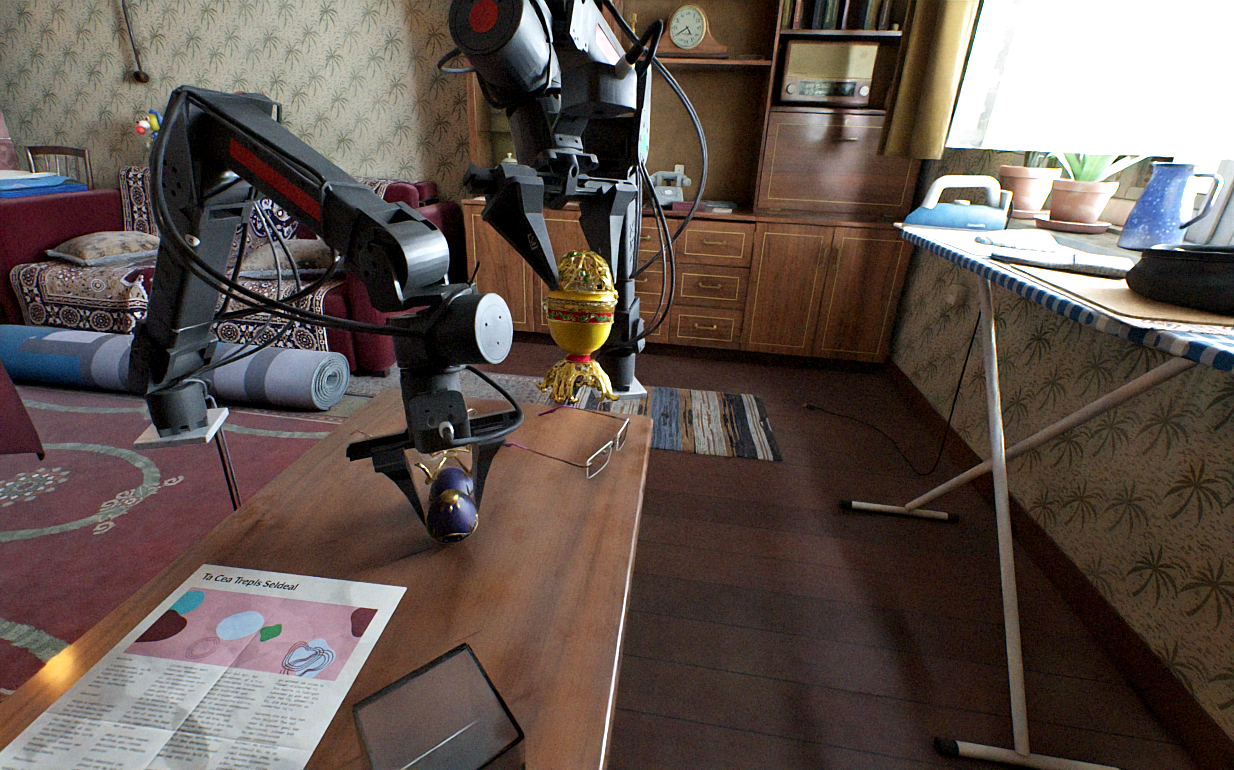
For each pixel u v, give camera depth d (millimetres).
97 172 3529
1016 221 1659
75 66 3295
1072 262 1030
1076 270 1011
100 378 2245
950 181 1539
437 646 457
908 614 1403
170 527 1587
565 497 649
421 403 472
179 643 450
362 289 2358
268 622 472
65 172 3564
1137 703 1199
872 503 1829
